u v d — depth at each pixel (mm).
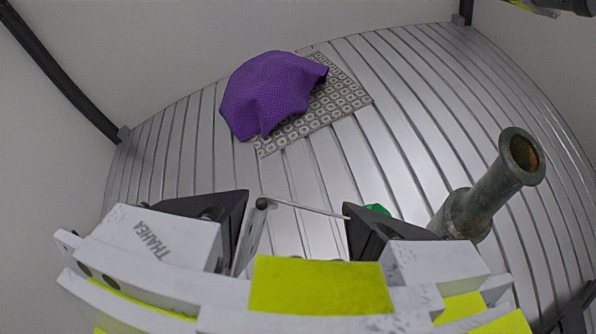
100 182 575
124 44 446
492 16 420
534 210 264
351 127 451
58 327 223
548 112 329
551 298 174
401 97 459
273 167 451
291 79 440
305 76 453
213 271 64
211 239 64
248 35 565
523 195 288
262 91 437
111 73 499
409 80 478
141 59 511
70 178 442
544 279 200
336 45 608
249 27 544
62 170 413
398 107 448
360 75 520
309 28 585
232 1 464
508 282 66
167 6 413
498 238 278
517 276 230
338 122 465
